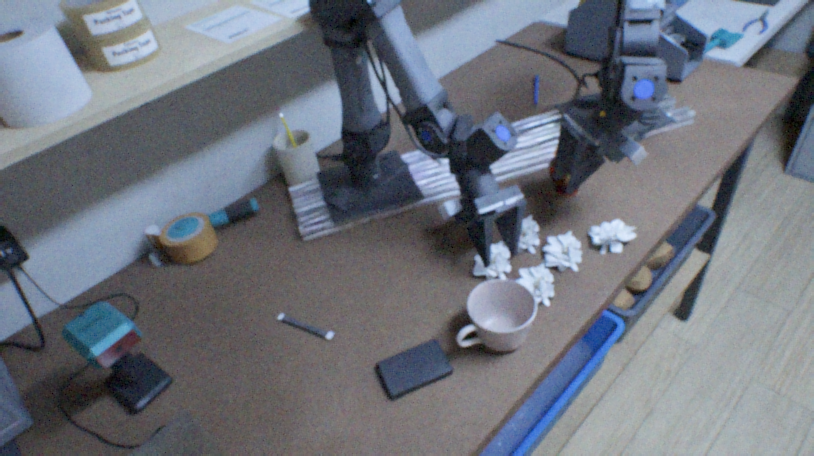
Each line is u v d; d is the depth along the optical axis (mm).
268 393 812
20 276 953
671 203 1019
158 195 1076
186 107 1043
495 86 1436
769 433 1573
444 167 1138
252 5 955
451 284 932
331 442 742
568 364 1383
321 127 1302
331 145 1312
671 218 989
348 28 848
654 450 1576
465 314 880
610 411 1679
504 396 763
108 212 1018
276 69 1149
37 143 677
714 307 1921
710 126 1188
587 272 916
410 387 777
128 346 730
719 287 1984
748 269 2030
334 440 744
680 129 1193
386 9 795
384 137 1021
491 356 815
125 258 1081
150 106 993
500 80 1457
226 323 926
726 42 1421
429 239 1023
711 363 1761
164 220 1108
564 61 1496
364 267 988
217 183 1161
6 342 944
